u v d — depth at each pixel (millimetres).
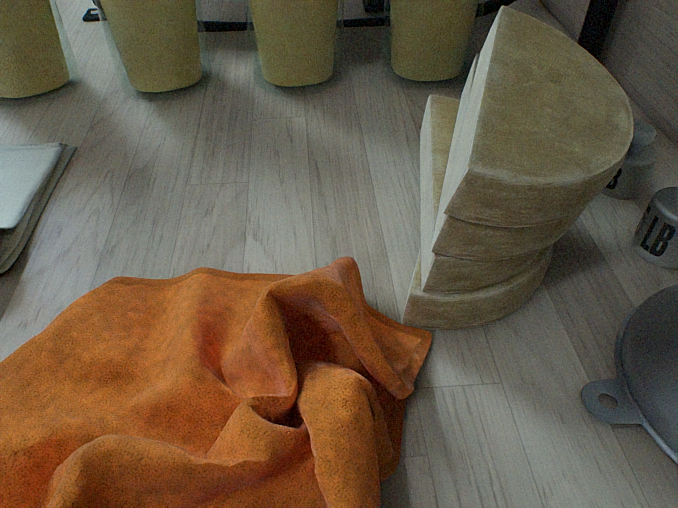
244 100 462
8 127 433
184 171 389
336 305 242
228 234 341
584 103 243
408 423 249
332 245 333
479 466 234
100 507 195
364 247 332
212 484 201
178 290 302
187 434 242
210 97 466
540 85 245
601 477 231
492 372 268
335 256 327
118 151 408
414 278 276
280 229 344
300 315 264
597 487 228
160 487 200
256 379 249
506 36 268
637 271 316
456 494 226
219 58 519
